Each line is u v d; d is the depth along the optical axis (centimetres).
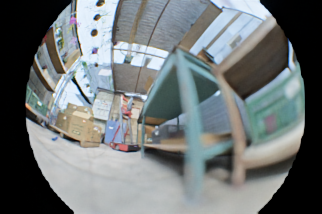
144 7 72.7
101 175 26.2
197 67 58.5
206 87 69.6
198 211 8.2
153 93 83.2
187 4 74.6
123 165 58.4
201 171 20.4
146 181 34.2
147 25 127.6
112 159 69.5
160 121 229.6
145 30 139.7
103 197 9.8
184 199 16.4
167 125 84.3
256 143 17.3
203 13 71.9
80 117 85.3
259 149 13.1
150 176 42.7
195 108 30.6
